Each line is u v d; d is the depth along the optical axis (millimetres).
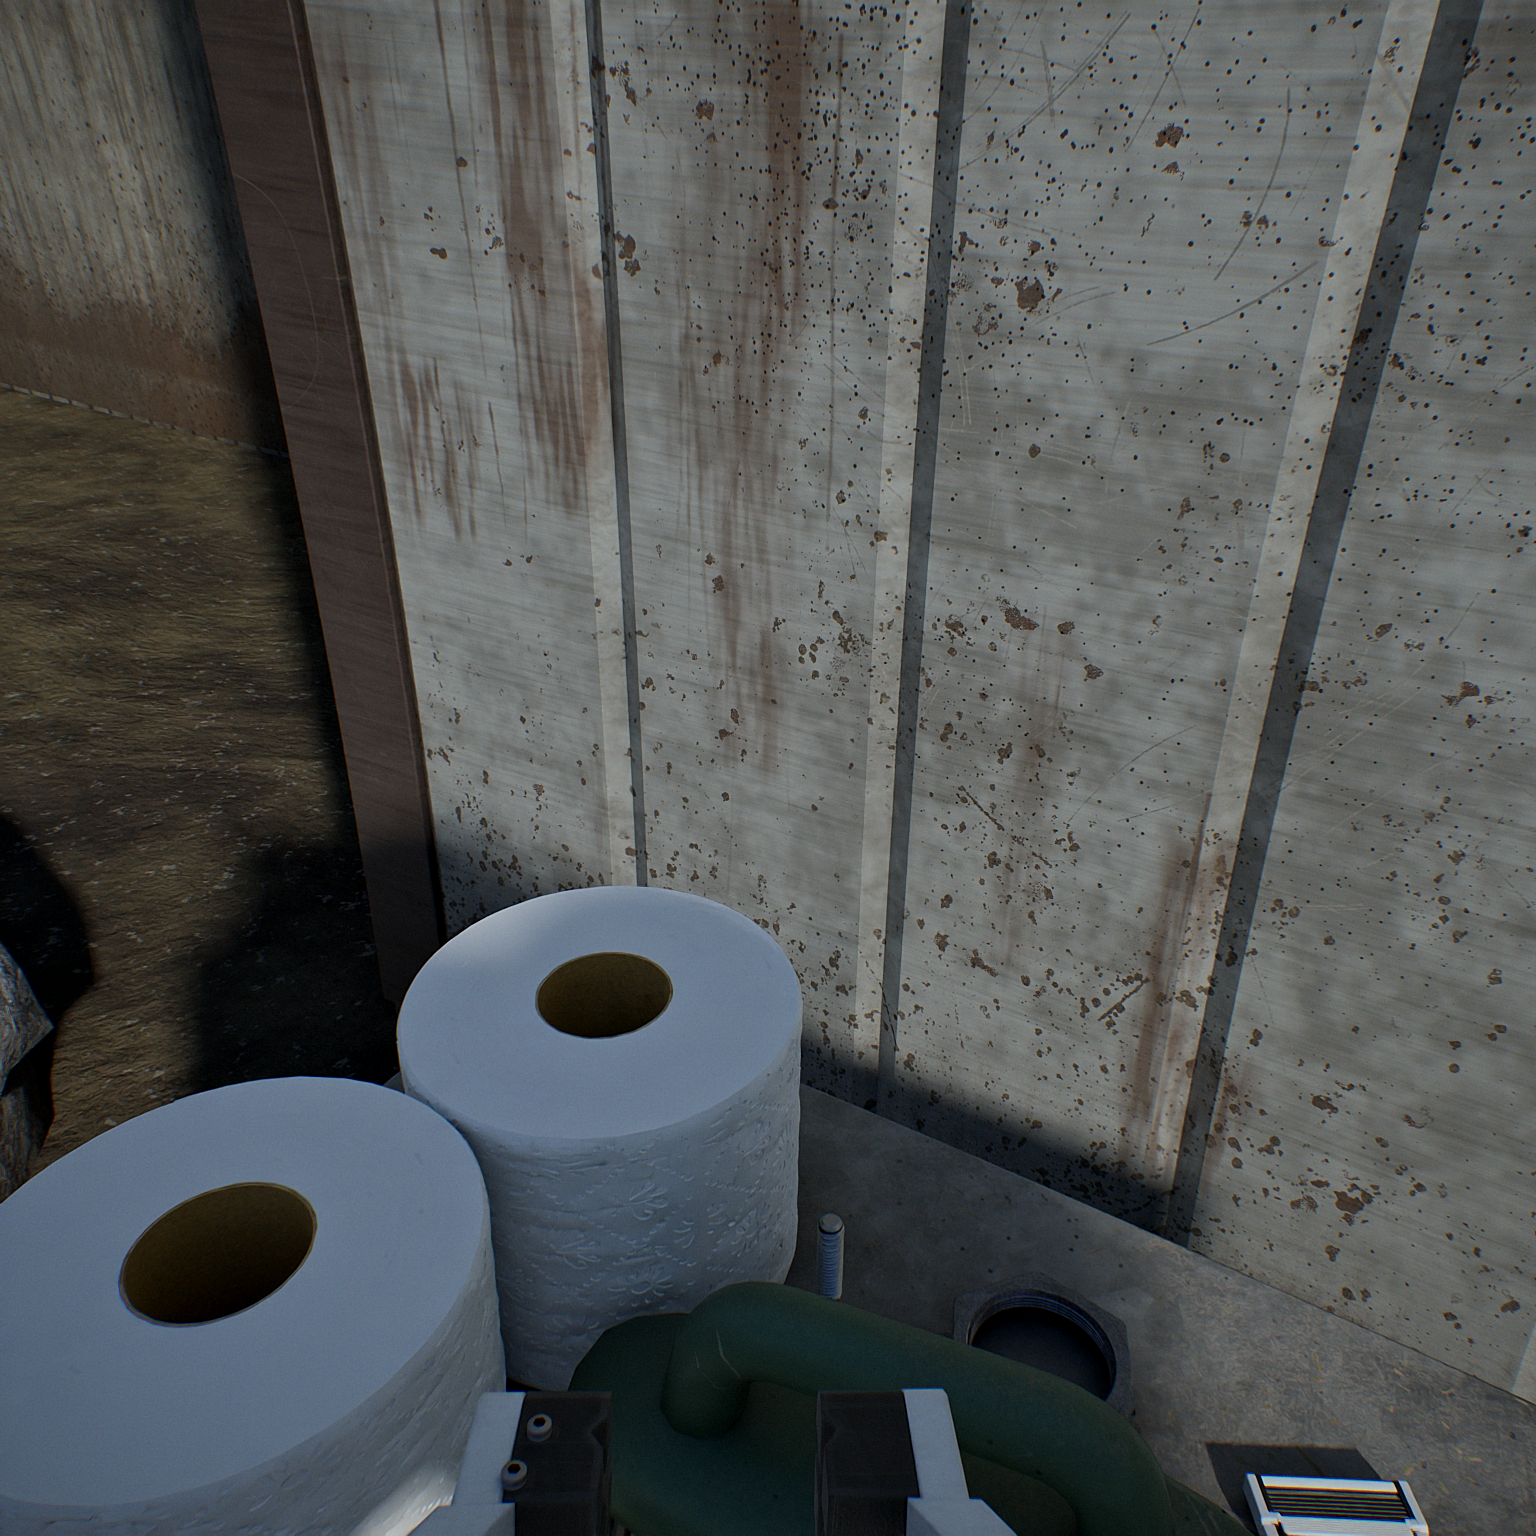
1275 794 822
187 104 3317
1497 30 629
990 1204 486
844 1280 457
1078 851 906
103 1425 305
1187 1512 346
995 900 958
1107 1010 950
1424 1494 404
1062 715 869
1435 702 755
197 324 3618
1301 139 678
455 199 939
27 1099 1529
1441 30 643
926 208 787
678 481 944
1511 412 682
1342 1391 430
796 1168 446
